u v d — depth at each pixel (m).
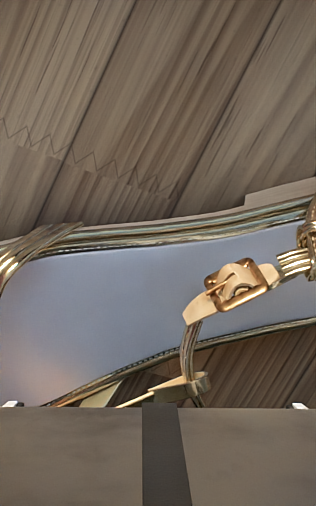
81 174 0.300
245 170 0.315
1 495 0.121
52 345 0.317
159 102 0.294
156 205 0.313
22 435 0.149
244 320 0.326
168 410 0.163
